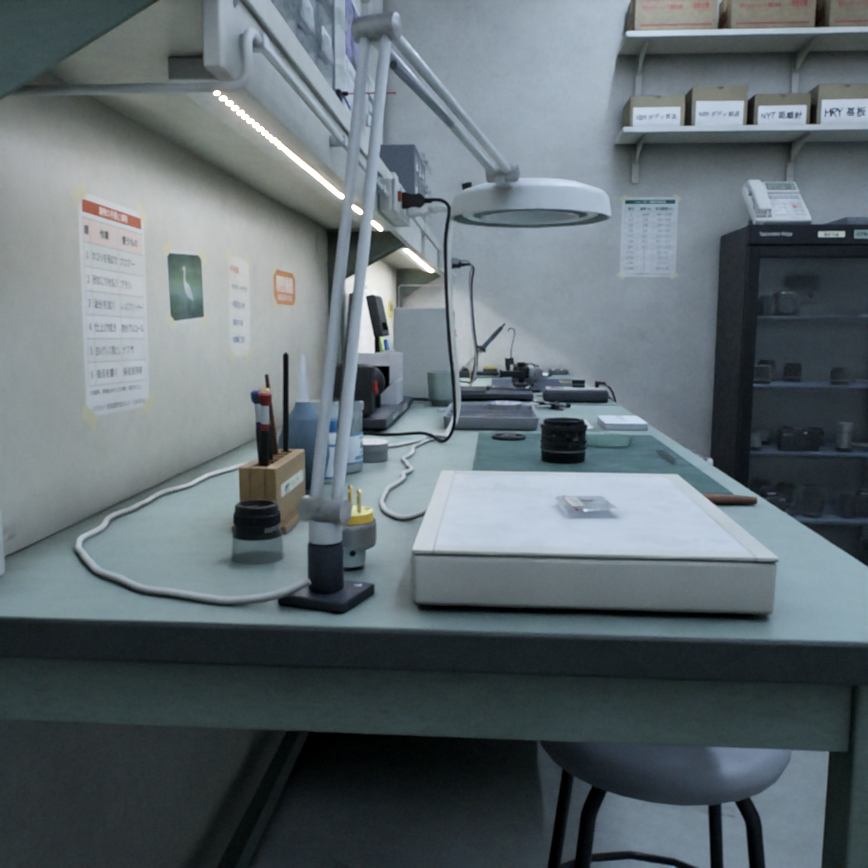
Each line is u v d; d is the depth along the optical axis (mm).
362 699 547
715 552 542
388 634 524
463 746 1965
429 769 1863
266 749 1686
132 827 1058
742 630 522
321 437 572
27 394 703
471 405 1731
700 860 1550
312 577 565
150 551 697
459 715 544
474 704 542
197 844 1294
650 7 2956
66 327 765
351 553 643
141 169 922
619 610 557
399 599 578
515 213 1028
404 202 1277
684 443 3350
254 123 827
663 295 3283
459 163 3274
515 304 3327
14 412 684
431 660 524
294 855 1560
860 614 552
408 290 3302
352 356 571
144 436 939
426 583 549
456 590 548
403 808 1713
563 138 3234
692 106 2998
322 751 1940
